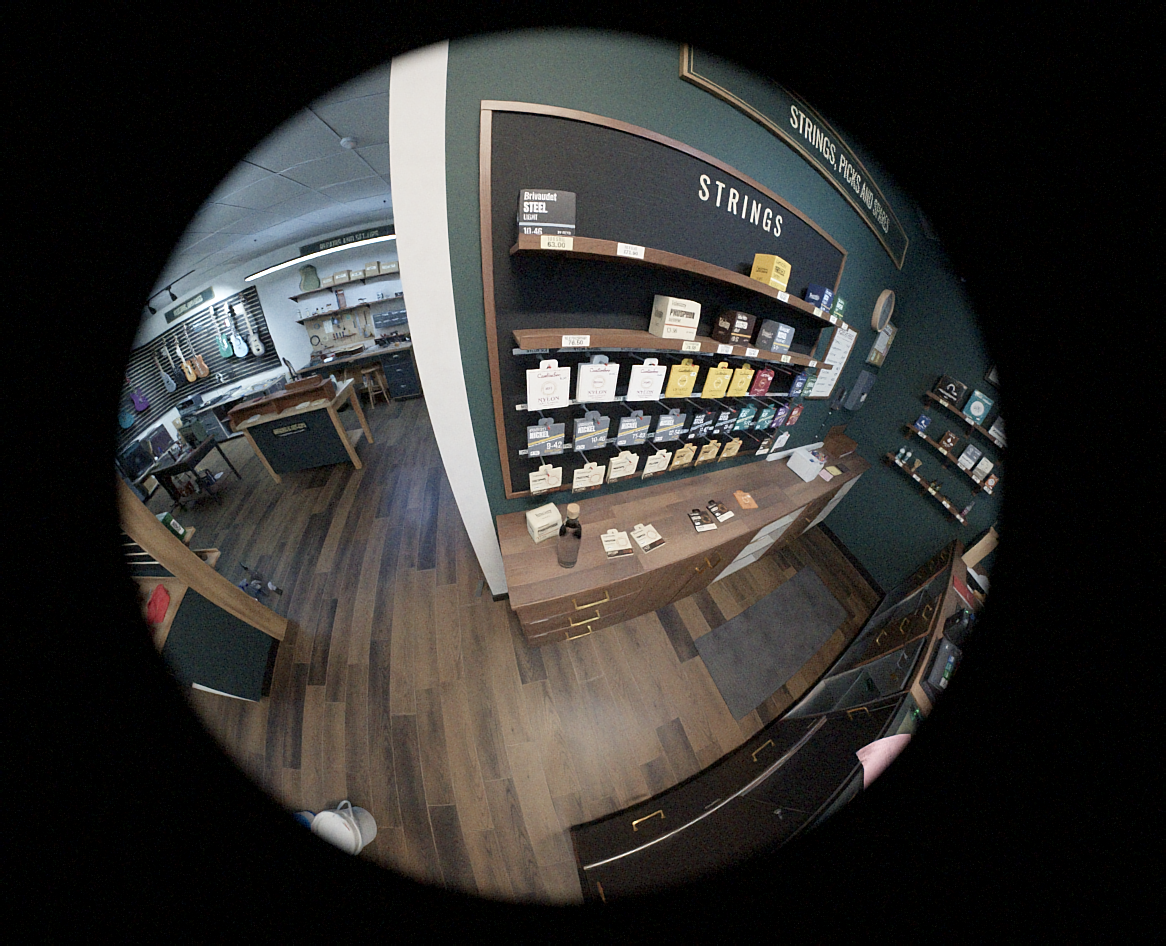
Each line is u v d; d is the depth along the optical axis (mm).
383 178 1322
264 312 2500
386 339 3406
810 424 1408
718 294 672
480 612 1536
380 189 1521
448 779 755
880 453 1422
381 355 3310
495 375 672
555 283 564
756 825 267
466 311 568
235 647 719
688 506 1141
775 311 753
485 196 388
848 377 1219
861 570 1586
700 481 1280
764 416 952
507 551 937
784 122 278
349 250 2567
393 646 1278
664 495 1194
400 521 2060
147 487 1560
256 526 1763
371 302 3046
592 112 304
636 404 870
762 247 579
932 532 966
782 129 298
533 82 235
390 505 2190
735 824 315
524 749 929
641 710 1093
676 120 322
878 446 1434
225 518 1741
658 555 939
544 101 273
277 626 1096
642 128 326
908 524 1180
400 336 3556
